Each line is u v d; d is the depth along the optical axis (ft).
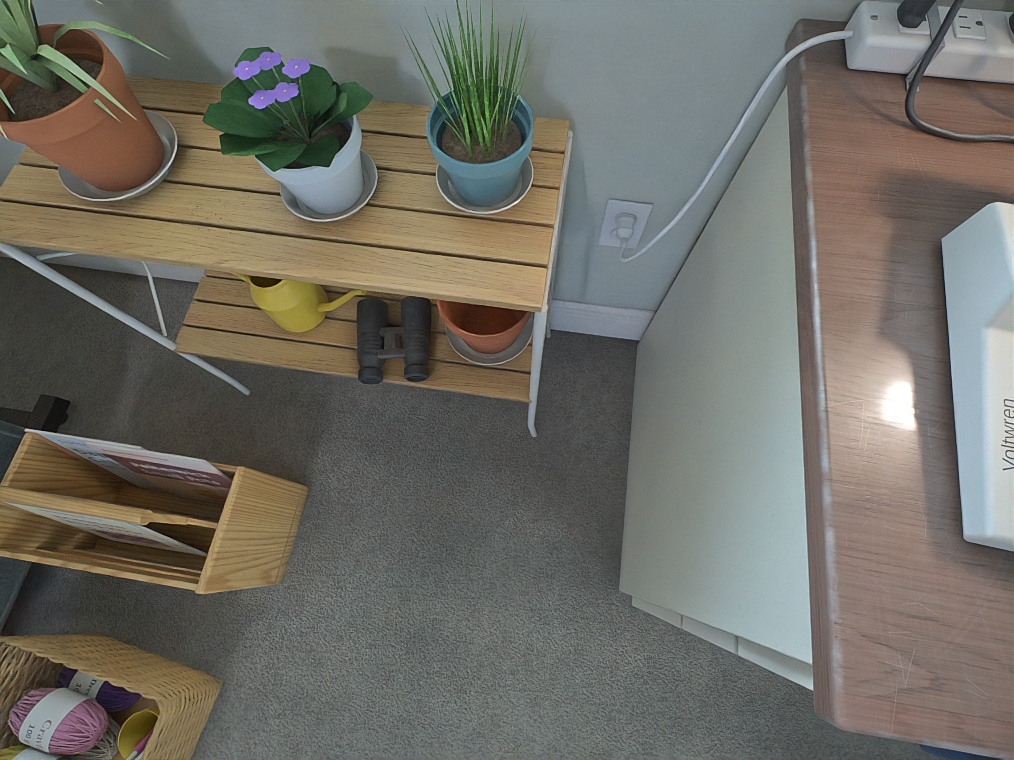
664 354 2.881
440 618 3.196
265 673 3.109
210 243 1.799
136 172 1.818
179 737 2.729
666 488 2.450
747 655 1.476
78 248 1.810
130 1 1.862
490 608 3.210
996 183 1.283
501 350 2.789
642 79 1.841
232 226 1.830
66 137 1.560
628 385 3.705
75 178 1.878
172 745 2.680
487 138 1.498
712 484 1.844
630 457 3.457
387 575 3.289
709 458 1.913
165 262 1.808
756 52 1.685
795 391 1.336
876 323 1.156
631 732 2.968
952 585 0.965
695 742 2.945
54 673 2.996
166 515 2.539
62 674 2.915
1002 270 1.013
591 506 3.415
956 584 0.966
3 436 2.852
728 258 2.015
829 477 1.041
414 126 1.968
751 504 1.503
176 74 2.151
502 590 3.245
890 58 1.369
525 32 1.742
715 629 1.730
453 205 1.836
